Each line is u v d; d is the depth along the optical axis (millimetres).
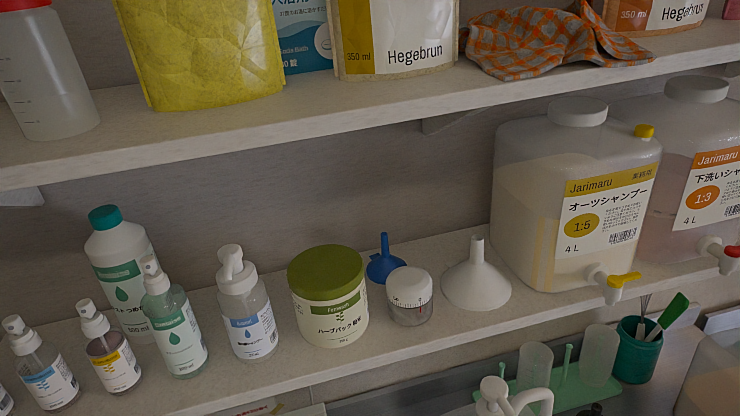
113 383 545
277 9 499
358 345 597
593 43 459
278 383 558
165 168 626
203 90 441
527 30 533
